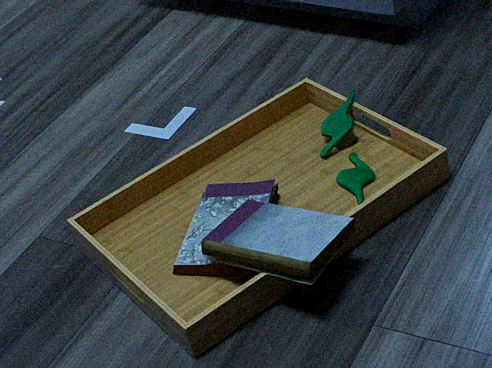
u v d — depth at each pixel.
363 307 1.150
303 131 1.447
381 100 1.495
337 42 1.665
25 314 1.255
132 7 1.936
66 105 1.671
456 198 1.276
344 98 1.426
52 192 1.467
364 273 1.196
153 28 1.842
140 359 1.151
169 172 1.388
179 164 1.394
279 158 1.403
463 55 1.555
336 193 1.314
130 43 1.811
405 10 1.641
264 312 1.175
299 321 1.152
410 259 1.200
